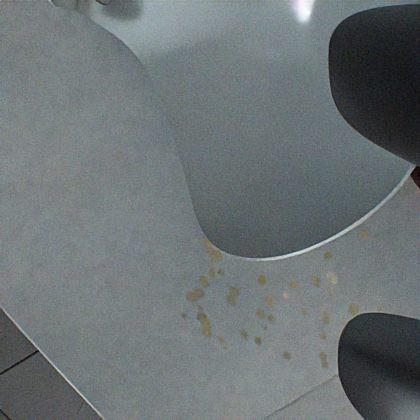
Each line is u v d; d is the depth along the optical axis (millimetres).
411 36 100
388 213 339
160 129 298
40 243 306
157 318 334
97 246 313
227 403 364
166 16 256
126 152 298
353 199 227
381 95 106
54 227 305
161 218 314
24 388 1424
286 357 360
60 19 270
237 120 260
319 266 342
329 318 356
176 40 261
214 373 355
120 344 336
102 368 339
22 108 281
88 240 311
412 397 123
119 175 302
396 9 109
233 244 255
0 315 1346
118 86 286
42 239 306
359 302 357
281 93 251
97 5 261
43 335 325
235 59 257
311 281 345
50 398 1448
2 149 286
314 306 351
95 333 330
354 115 114
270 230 248
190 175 268
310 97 244
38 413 1457
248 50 254
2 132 283
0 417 1441
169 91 268
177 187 310
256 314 346
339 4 226
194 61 262
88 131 291
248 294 340
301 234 237
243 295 339
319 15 234
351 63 110
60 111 285
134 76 286
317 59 241
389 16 106
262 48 251
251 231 253
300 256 338
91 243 312
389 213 339
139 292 327
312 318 354
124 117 292
